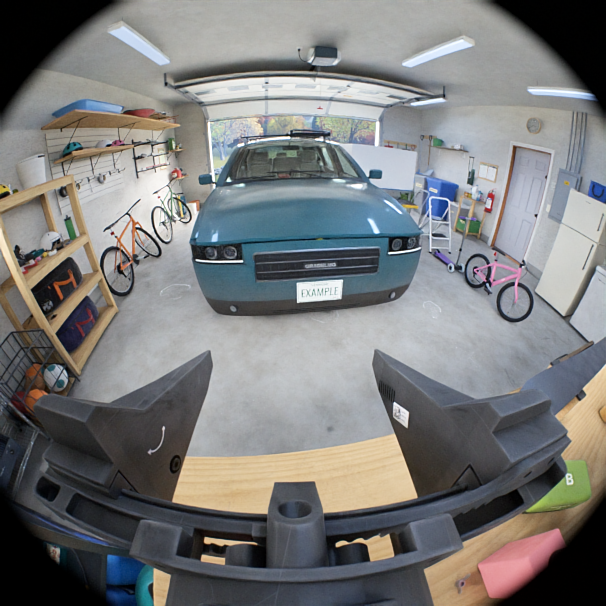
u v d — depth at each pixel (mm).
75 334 1564
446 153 4572
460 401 71
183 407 89
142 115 2274
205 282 1598
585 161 1520
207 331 1995
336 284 1629
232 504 311
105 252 2121
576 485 174
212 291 1631
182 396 89
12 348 1046
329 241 1509
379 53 1998
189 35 1346
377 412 1386
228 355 1780
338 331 2004
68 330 1488
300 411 1409
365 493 328
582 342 1672
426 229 4378
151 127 3160
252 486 340
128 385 1479
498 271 3007
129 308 2257
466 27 926
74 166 1709
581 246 1653
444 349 1796
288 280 1572
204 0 833
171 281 2703
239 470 363
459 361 1679
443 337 1911
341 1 987
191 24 1150
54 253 1309
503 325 2005
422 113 4936
